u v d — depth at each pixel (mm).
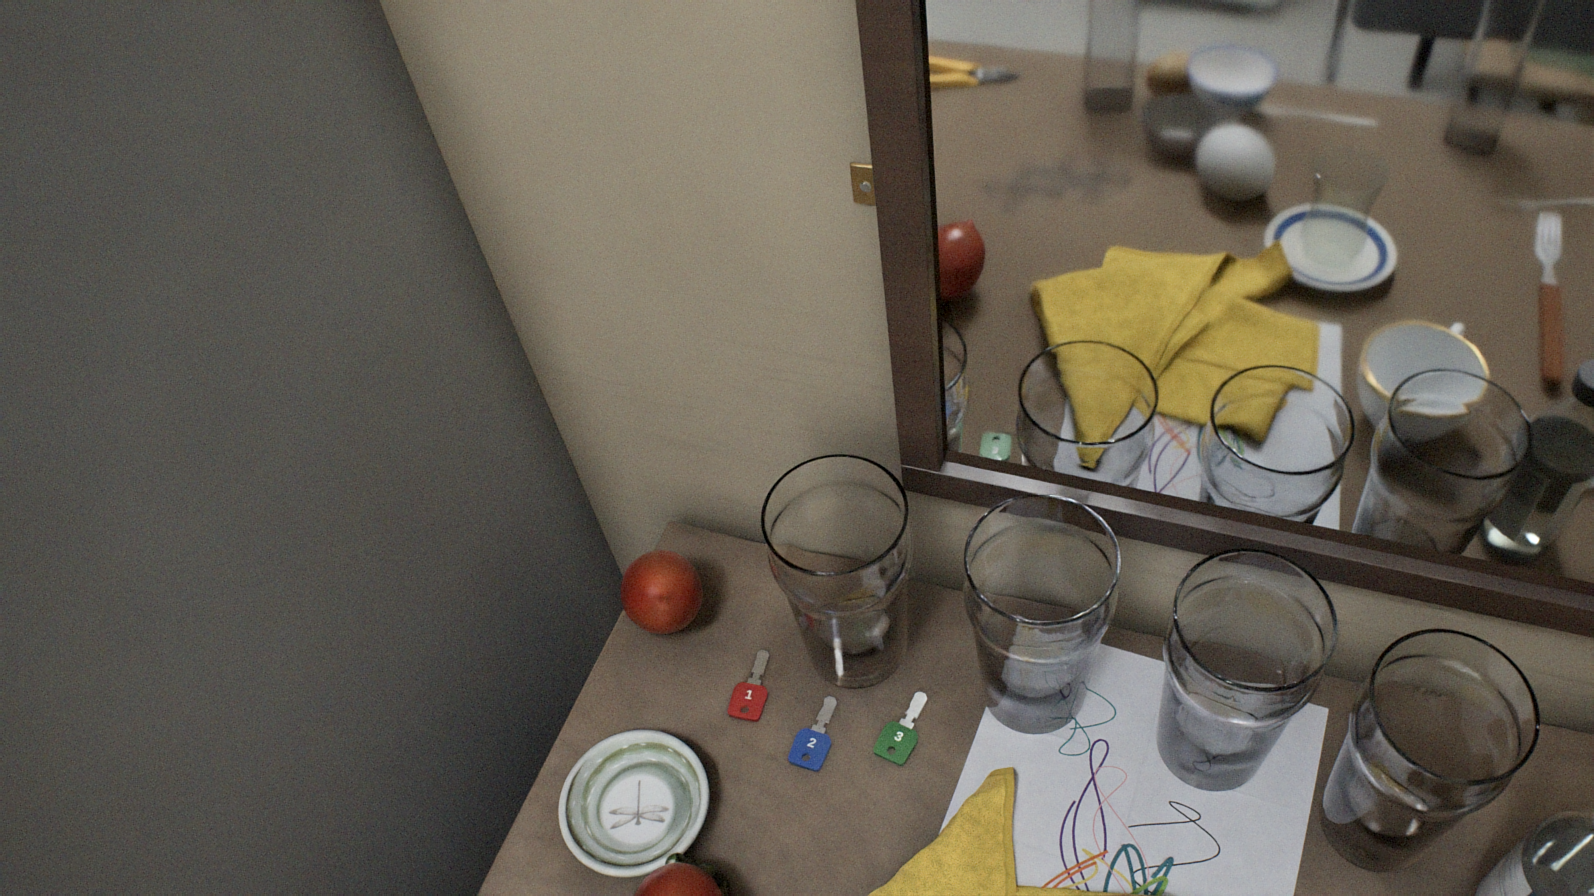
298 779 631
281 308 556
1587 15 367
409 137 620
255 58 505
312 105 546
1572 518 546
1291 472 596
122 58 438
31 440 434
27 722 453
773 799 711
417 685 728
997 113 492
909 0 454
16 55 393
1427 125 423
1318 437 570
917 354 614
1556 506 544
